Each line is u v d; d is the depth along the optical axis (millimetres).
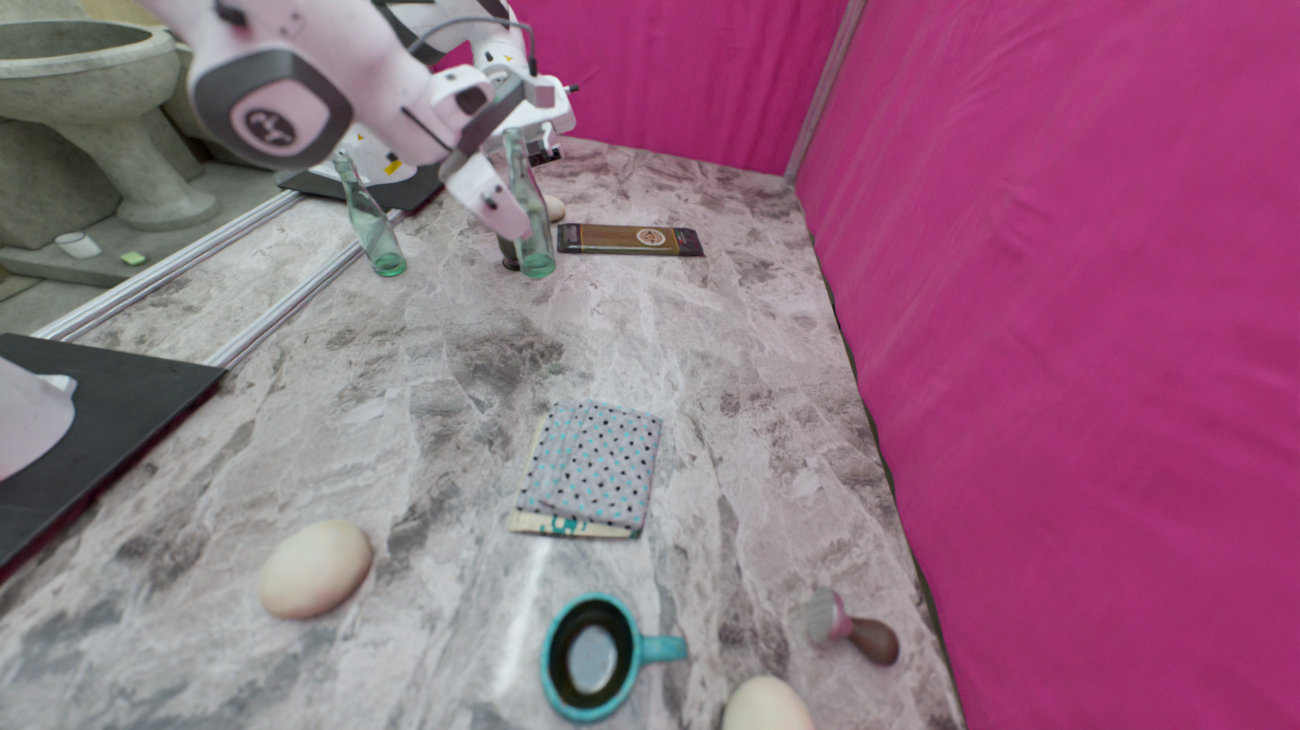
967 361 488
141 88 1504
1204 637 259
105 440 446
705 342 735
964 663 423
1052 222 412
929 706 410
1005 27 523
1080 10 421
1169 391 294
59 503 400
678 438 586
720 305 818
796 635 436
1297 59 263
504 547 454
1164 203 319
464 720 354
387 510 462
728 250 972
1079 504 344
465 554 443
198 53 302
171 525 422
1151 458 301
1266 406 250
